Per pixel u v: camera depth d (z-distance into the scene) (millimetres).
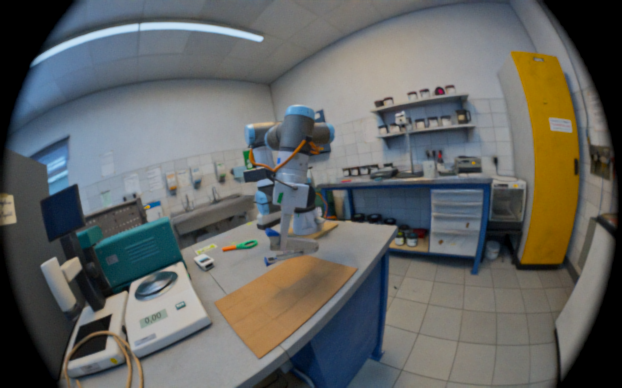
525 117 556
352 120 2216
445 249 1268
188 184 2137
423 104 1505
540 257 557
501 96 844
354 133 2263
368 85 1886
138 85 1342
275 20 1294
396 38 1371
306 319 277
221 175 2393
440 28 951
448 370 467
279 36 1625
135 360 127
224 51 1630
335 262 458
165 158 1863
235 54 1781
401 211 2121
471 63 934
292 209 316
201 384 137
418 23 1088
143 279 346
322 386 431
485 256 1189
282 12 1175
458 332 671
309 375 461
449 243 1232
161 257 446
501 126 972
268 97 3056
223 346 222
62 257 166
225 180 2567
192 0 608
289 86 2741
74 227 171
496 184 957
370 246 500
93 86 711
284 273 442
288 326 265
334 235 634
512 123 829
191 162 2153
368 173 2215
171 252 475
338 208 2827
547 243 499
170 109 1810
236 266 520
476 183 970
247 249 642
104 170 1196
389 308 1132
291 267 467
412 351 708
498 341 413
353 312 461
